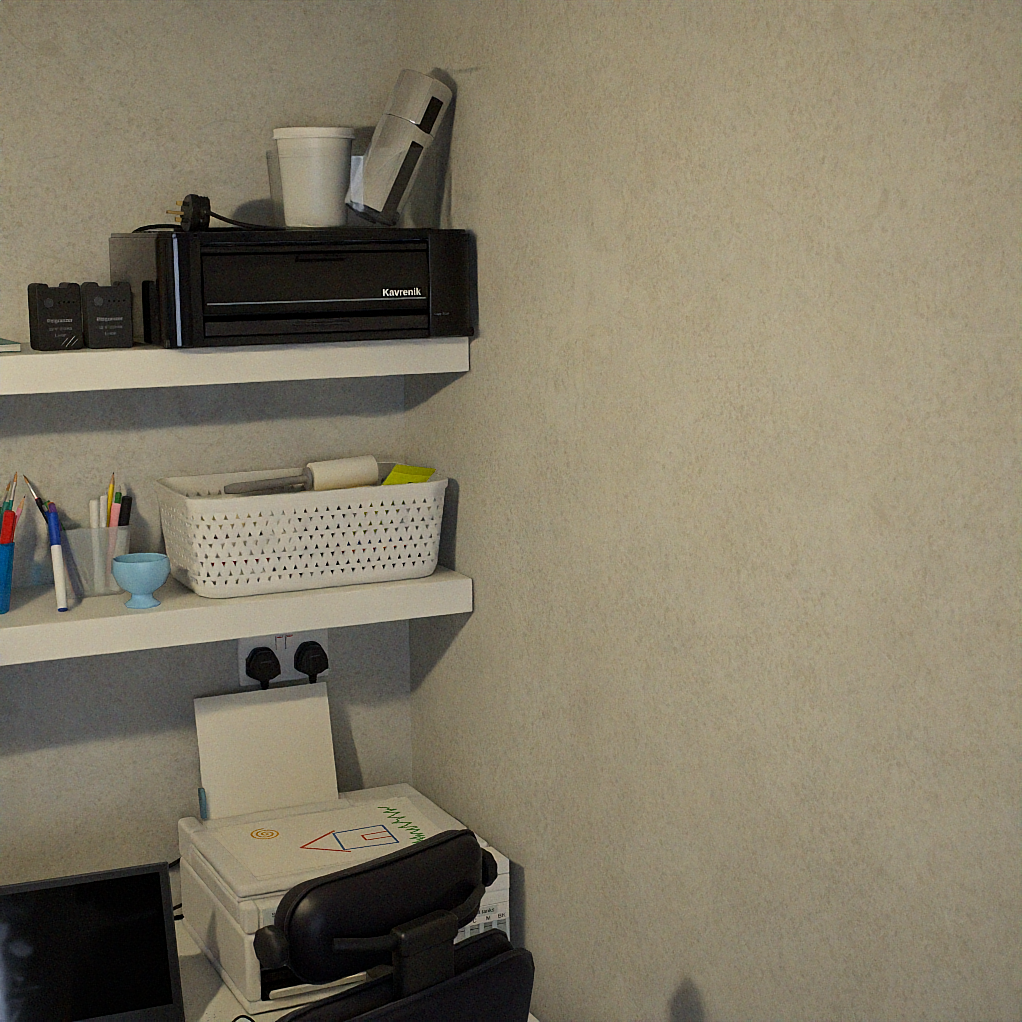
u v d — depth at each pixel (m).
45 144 2.425
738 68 1.806
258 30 2.534
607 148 2.070
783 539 1.802
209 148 2.528
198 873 2.497
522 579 2.381
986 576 1.521
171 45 2.482
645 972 2.152
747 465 1.852
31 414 2.471
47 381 2.218
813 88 1.691
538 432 2.300
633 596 2.102
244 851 2.439
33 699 2.530
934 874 1.620
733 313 1.852
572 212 2.163
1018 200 1.447
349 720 2.757
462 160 2.448
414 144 2.406
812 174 1.704
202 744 2.588
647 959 2.144
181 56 2.491
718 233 1.866
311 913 1.652
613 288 2.085
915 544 1.607
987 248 1.486
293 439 2.648
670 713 2.044
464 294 2.406
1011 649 1.500
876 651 1.674
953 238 1.524
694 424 1.943
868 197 1.628
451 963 1.733
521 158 2.279
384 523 2.474
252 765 2.617
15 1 2.380
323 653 2.680
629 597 2.111
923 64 1.541
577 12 2.109
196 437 2.581
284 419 2.638
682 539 1.987
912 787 1.640
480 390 2.456
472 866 1.789
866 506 1.670
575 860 2.304
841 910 1.761
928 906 1.632
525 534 2.361
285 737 2.643
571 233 2.170
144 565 2.323
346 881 1.686
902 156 1.578
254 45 2.535
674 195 1.941
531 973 1.824
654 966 2.129
